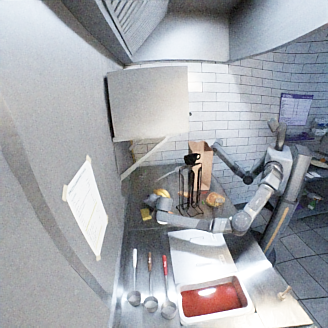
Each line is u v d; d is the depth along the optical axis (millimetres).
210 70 1436
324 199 1792
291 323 462
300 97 1574
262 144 1836
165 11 1006
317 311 1025
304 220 1808
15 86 201
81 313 303
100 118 696
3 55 187
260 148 1857
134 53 1292
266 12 796
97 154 635
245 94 1558
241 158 1893
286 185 918
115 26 569
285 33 699
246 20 970
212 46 1300
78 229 391
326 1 540
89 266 397
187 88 774
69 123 403
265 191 737
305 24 609
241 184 2068
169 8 1081
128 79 732
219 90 1531
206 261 708
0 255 163
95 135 623
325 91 1575
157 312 517
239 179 2028
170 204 869
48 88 289
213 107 1605
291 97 1569
